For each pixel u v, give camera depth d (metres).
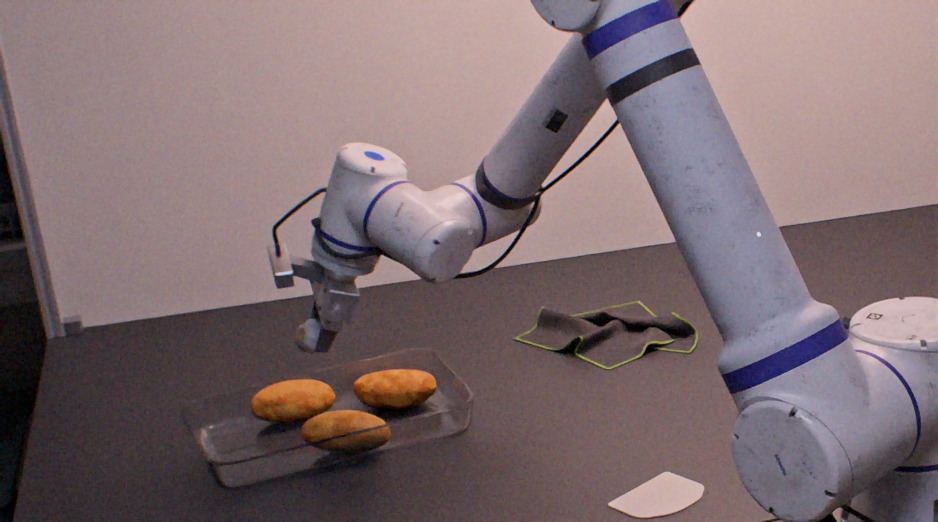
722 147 2.150
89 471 2.733
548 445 2.739
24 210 3.115
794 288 2.167
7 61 3.047
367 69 3.217
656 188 2.167
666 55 2.133
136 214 3.199
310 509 2.591
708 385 2.904
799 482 2.148
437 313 3.231
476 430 2.797
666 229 3.485
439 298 3.295
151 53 3.106
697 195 2.139
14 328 4.080
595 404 2.861
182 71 3.131
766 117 3.457
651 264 3.398
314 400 2.820
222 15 3.115
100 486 2.687
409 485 2.643
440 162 3.315
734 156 2.159
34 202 3.114
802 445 2.124
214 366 3.066
